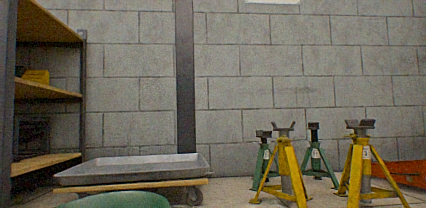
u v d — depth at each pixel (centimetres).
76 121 126.9
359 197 77.2
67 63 128.7
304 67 142.2
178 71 133.4
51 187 120.8
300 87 141.0
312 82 142.0
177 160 121.4
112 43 132.0
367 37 147.9
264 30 141.5
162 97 132.4
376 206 82.9
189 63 134.4
